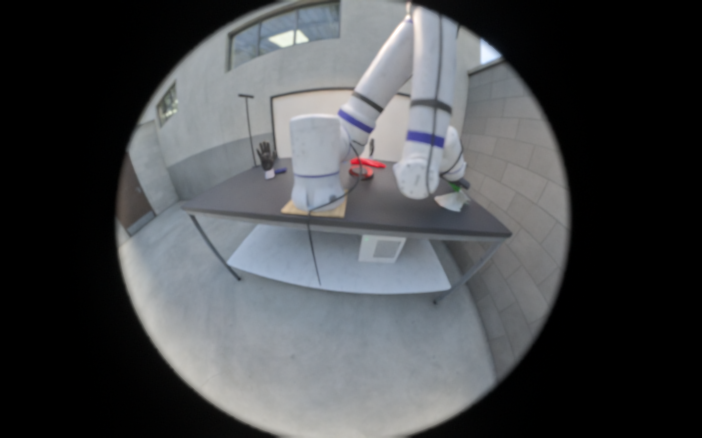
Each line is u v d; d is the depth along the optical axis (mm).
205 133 1351
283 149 1435
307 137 293
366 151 1388
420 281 812
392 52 187
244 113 1223
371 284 815
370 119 370
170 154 1546
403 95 941
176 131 1224
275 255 978
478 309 687
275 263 914
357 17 441
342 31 587
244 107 1170
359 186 631
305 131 284
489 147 713
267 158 670
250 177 793
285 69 899
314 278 841
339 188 429
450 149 270
